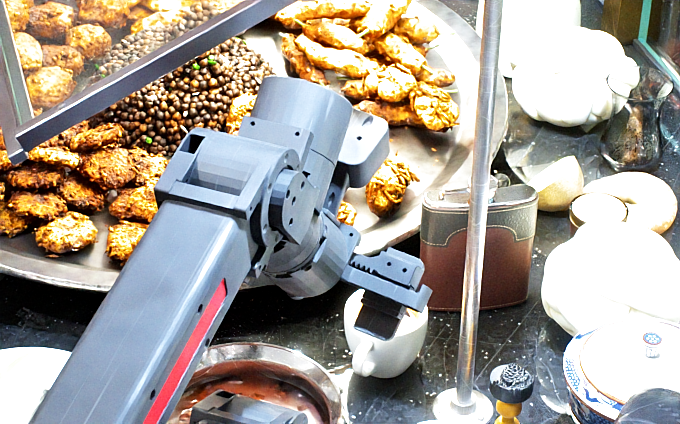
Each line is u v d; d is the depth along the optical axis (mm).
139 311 870
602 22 1773
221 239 902
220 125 1496
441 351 1340
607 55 1573
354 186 1090
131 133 1501
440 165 1484
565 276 1304
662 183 1494
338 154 1033
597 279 1295
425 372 1318
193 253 896
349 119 1039
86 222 1383
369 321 1105
